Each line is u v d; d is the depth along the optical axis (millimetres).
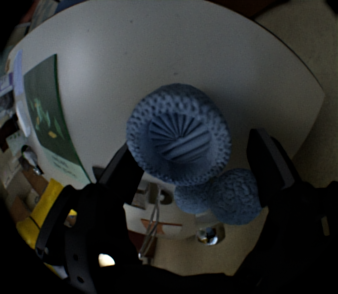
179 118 57
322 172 75
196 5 63
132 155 56
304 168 115
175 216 225
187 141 65
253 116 104
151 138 65
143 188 173
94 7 57
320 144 94
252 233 154
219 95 98
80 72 92
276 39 66
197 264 233
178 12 67
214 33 74
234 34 72
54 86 94
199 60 86
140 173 68
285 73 80
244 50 78
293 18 120
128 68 92
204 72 90
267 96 93
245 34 70
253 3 229
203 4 62
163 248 697
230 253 164
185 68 90
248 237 156
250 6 259
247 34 70
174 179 63
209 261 201
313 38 83
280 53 71
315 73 106
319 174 80
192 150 68
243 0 242
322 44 64
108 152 141
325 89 86
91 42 78
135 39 79
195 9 65
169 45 82
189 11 66
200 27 73
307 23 79
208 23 70
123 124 119
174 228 266
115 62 89
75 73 92
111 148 137
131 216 263
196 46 81
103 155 145
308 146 119
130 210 236
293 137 111
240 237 176
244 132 113
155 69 92
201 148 66
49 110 112
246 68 85
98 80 97
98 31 73
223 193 50
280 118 102
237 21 66
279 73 81
